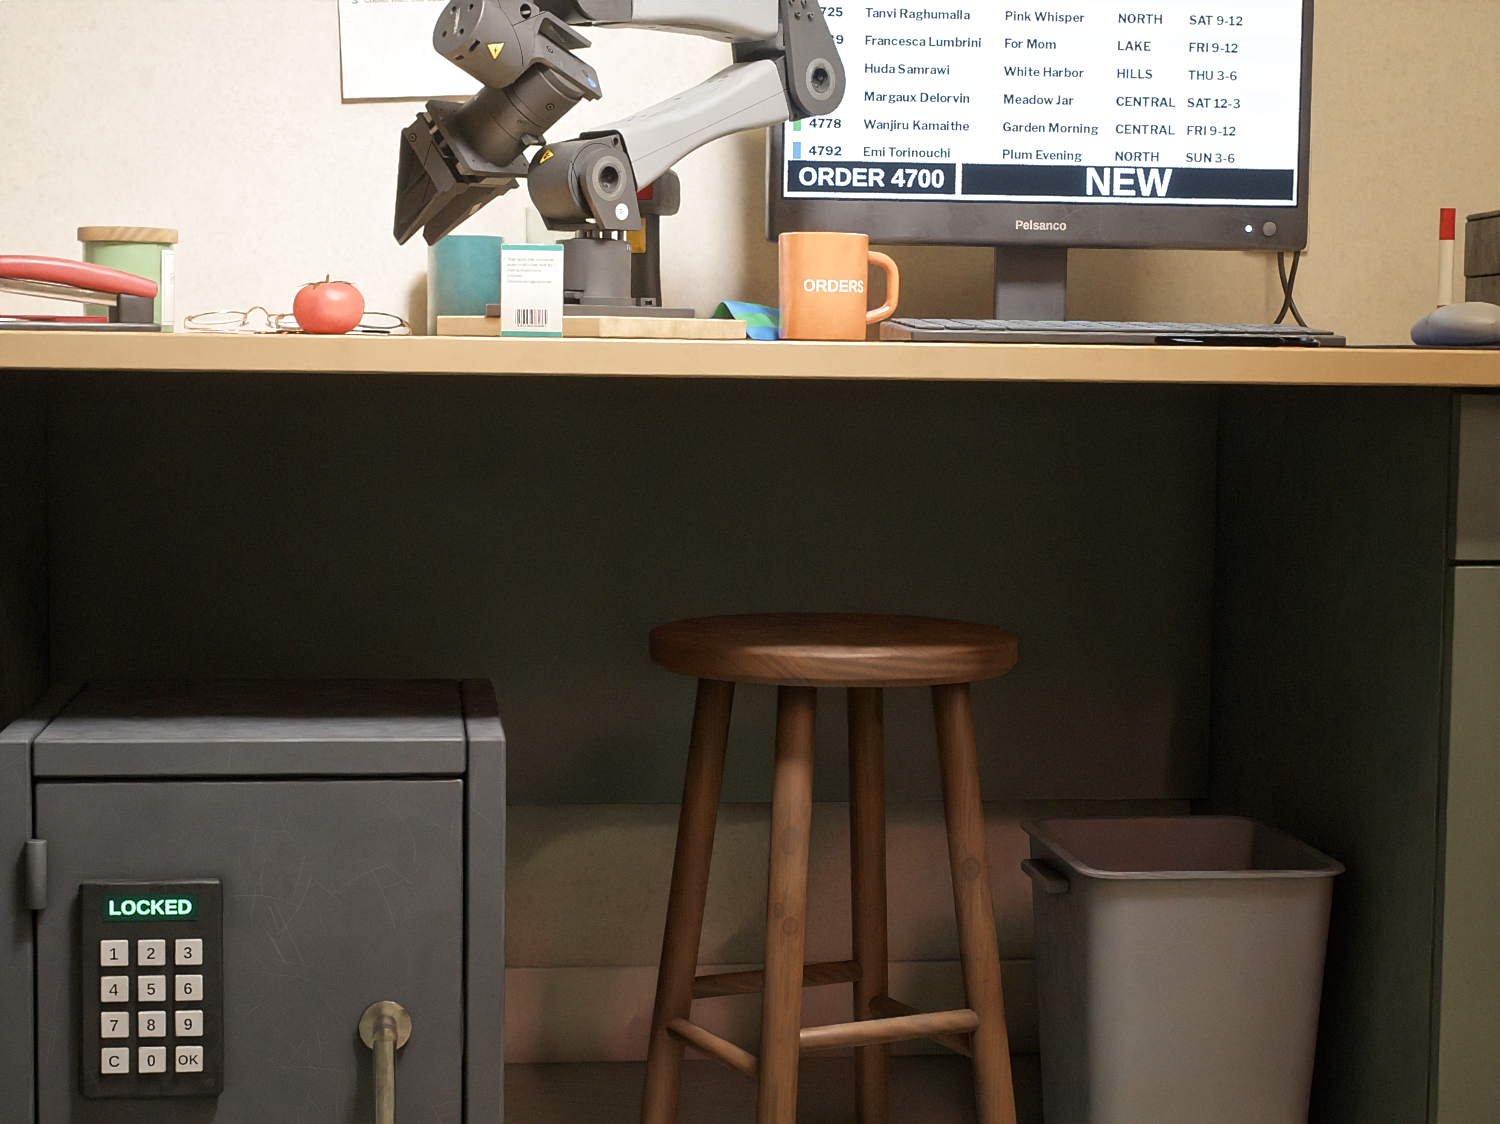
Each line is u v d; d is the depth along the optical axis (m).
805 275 2.320
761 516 2.644
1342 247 2.774
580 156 2.195
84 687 2.282
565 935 2.728
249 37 2.618
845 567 2.659
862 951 2.367
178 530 2.573
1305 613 2.429
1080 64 2.507
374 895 2.000
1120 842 2.489
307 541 2.589
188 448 2.568
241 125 2.623
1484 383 2.035
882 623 2.284
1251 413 2.588
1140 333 2.170
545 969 2.717
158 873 1.978
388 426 2.590
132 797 1.972
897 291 2.373
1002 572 2.679
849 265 2.323
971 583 2.676
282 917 1.993
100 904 1.964
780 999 2.110
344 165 2.639
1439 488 2.112
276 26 2.620
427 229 2.286
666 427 2.625
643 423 2.622
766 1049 2.113
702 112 2.281
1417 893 2.156
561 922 2.727
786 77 2.349
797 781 2.118
